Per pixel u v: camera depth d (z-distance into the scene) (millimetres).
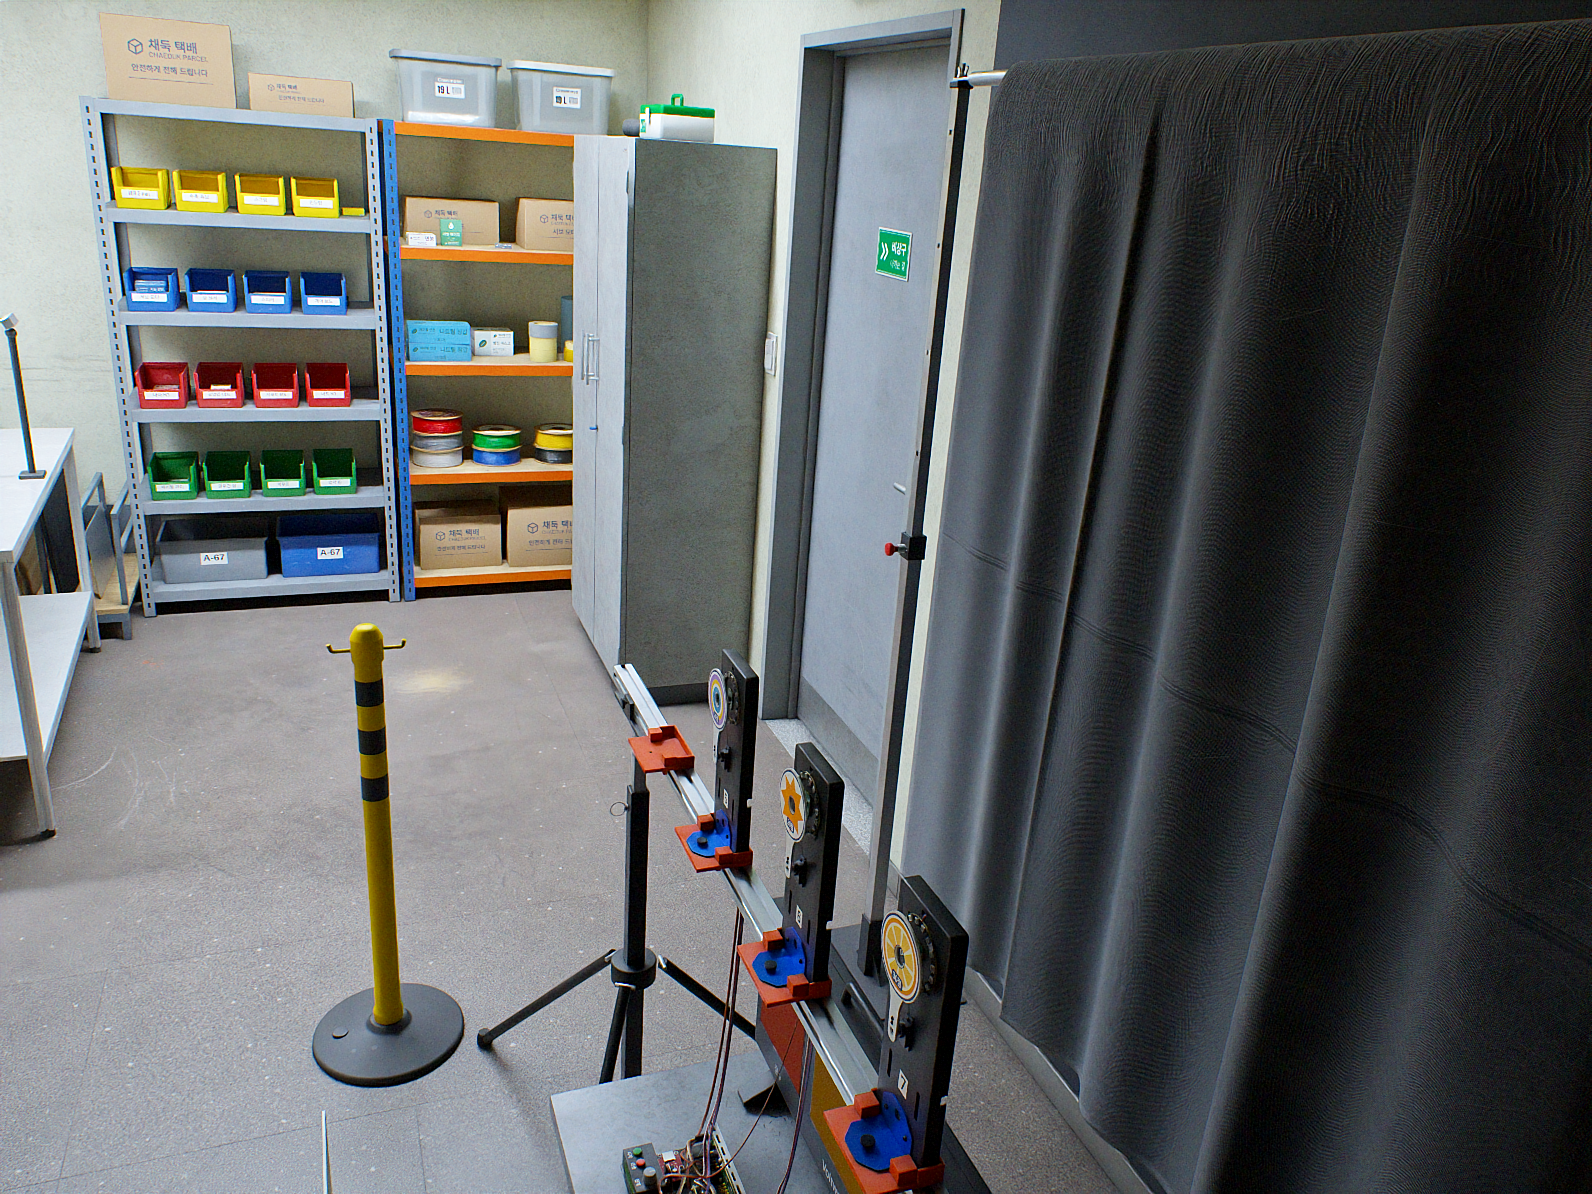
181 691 3939
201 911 2867
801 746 1270
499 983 2701
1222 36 1837
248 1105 2317
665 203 3529
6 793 3290
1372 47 1315
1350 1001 1435
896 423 3224
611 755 3738
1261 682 1538
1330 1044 1466
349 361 4856
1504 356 1187
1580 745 1110
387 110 4598
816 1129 1511
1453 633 1272
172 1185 2133
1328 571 1419
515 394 5141
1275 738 1523
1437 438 1237
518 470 4819
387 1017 2477
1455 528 1252
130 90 3965
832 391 3614
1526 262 1156
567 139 4447
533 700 4062
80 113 4253
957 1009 1002
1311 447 1433
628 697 1948
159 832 3166
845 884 3166
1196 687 1597
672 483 3836
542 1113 2351
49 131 4238
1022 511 1975
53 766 3440
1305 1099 1505
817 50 3355
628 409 3703
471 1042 2520
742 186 3594
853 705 3616
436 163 4723
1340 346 1383
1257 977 1494
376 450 5012
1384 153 1291
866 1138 1086
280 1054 2449
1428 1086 1274
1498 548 1216
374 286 4377
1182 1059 1733
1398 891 1361
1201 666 1586
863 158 3311
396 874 3065
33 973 2622
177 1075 2376
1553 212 1127
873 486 3385
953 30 2572
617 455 3811
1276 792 1520
